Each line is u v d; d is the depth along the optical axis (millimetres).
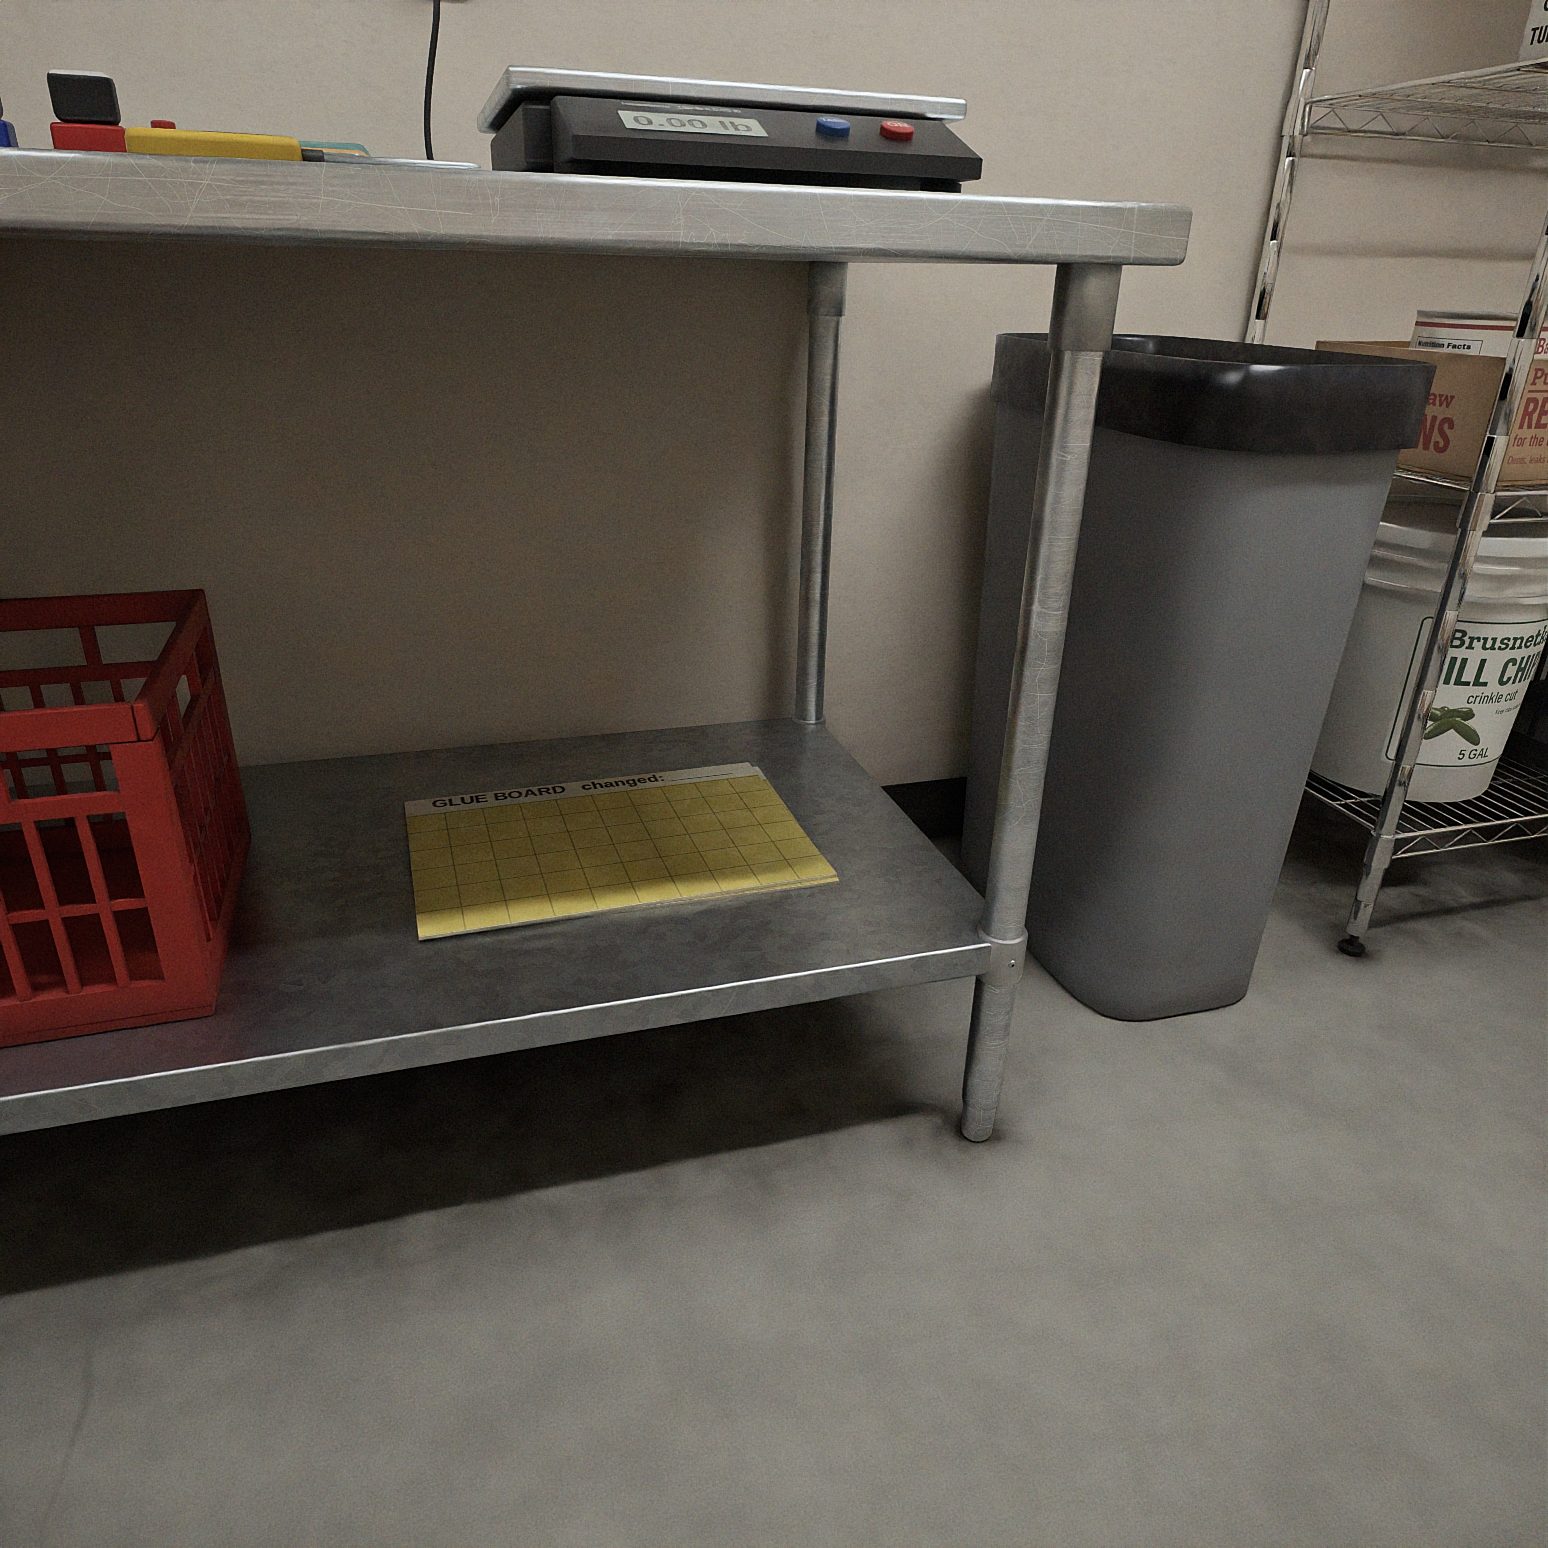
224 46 1140
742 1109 1209
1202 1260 1038
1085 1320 975
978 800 1599
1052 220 765
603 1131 1173
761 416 1453
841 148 784
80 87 947
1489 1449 876
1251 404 1034
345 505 1350
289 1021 930
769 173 811
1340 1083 1273
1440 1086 1272
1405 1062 1310
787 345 1426
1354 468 1099
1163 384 1094
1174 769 1213
